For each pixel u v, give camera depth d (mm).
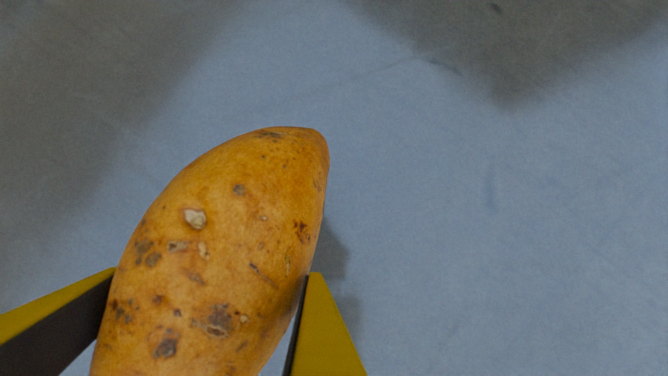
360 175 184
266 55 187
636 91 191
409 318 180
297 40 188
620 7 194
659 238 186
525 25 192
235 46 187
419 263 182
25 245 178
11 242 178
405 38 190
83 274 178
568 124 189
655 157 189
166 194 94
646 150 189
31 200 180
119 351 80
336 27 189
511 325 181
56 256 178
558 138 188
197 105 185
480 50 190
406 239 183
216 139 184
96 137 182
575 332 182
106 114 183
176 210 89
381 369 178
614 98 190
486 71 189
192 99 185
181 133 184
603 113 190
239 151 100
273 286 92
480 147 187
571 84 190
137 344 80
